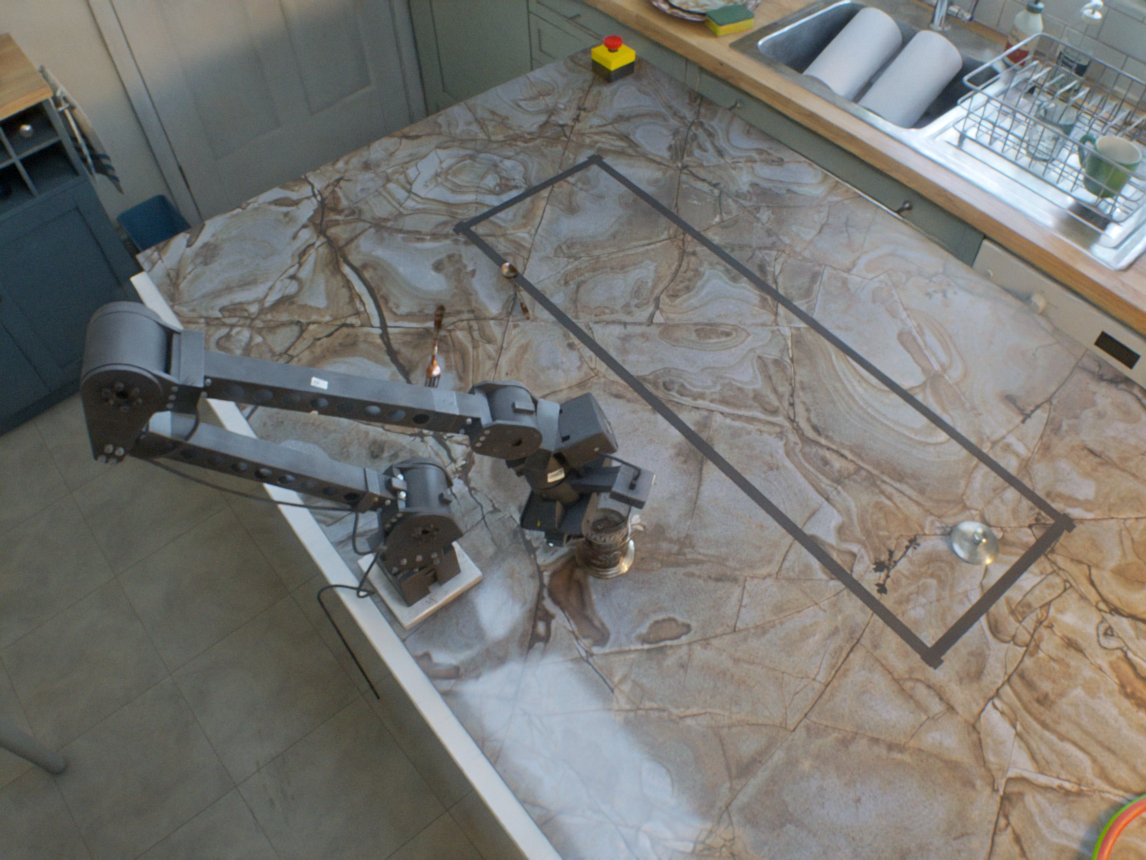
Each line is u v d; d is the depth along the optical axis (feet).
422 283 4.989
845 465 4.186
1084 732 3.369
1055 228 4.908
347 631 6.696
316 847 5.732
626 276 4.991
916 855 3.120
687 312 4.812
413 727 6.237
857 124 5.548
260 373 2.681
